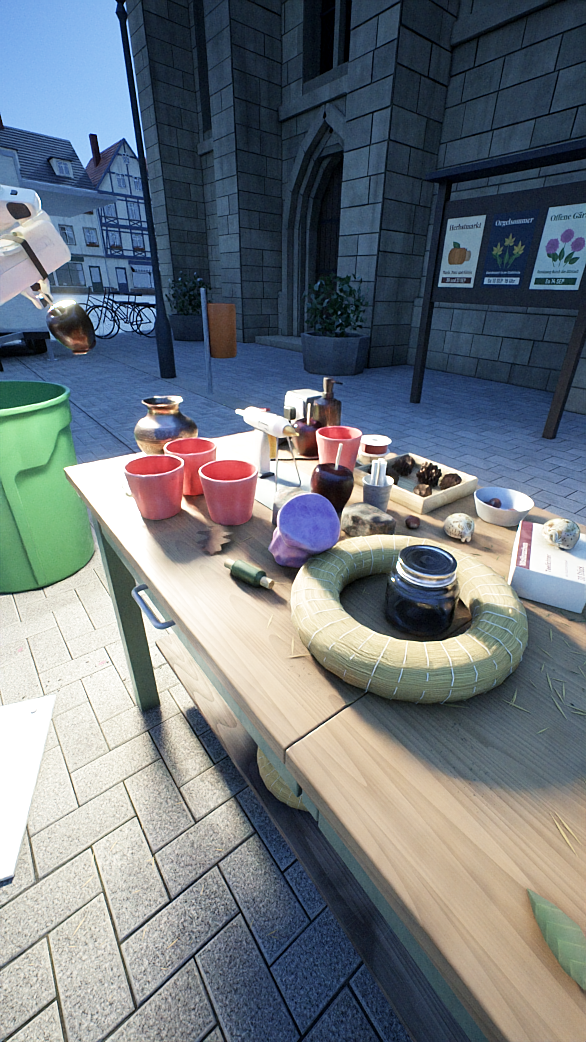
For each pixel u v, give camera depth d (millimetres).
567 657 537
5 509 1681
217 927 923
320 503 638
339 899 790
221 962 878
